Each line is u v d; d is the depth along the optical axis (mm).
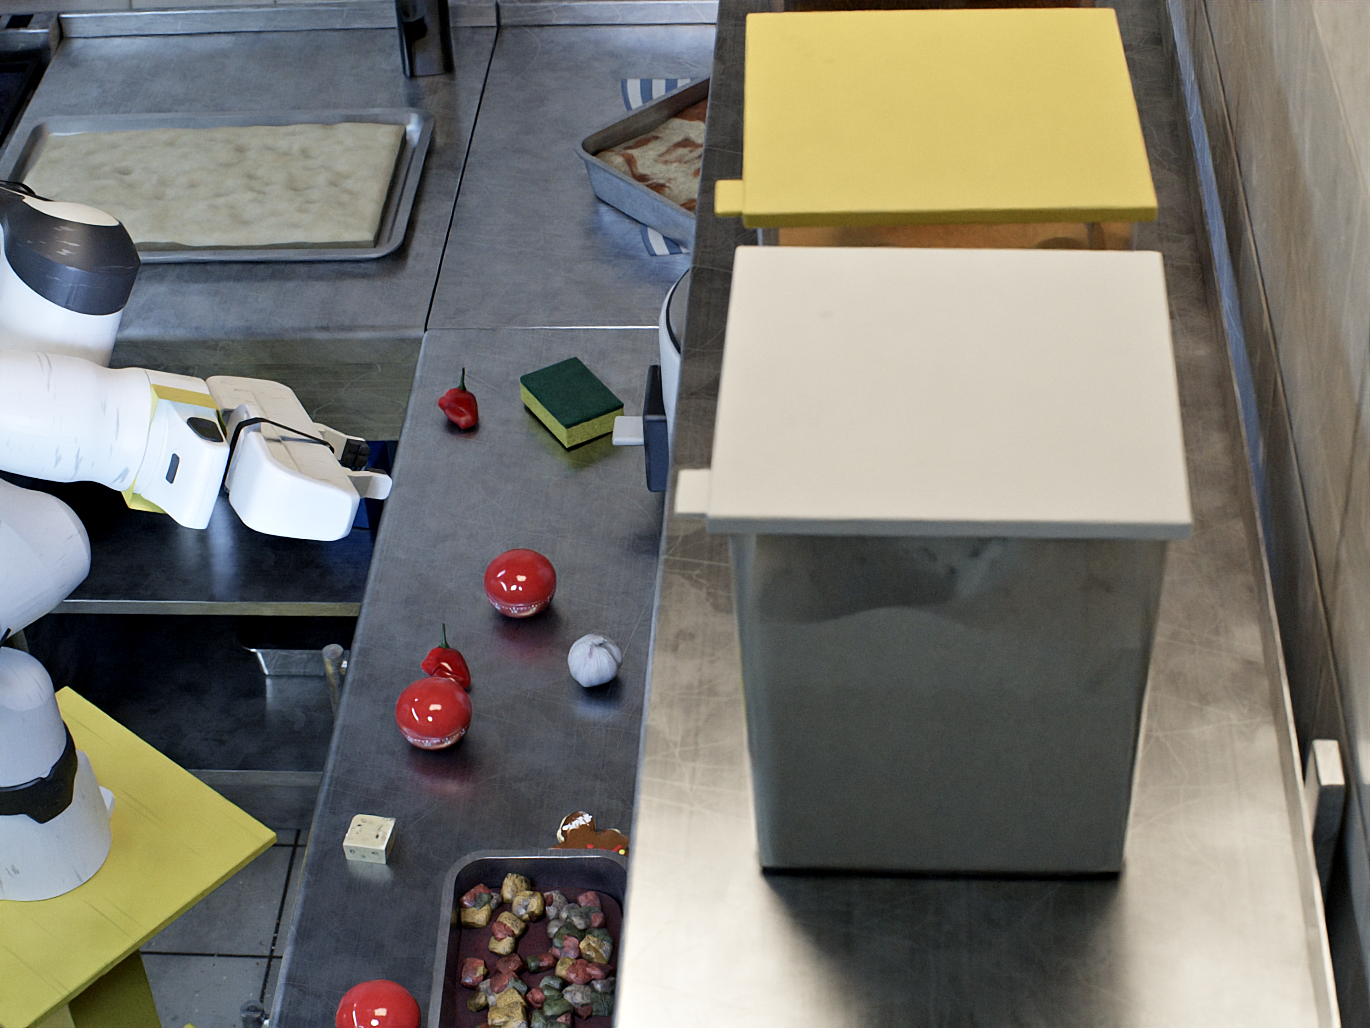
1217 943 1081
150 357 2923
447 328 2895
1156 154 1557
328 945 2201
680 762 1171
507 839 2295
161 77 3348
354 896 2244
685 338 1421
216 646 3583
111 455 1806
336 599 3231
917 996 1064
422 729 2347
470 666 2468
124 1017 2676
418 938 2206
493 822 2311
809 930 1093
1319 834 1085
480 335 2881
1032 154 1173
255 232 3014
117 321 1874
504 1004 2084
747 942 1088
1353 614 1075
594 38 3390
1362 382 1055
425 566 2581
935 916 1097
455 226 3051
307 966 2182
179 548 3312
